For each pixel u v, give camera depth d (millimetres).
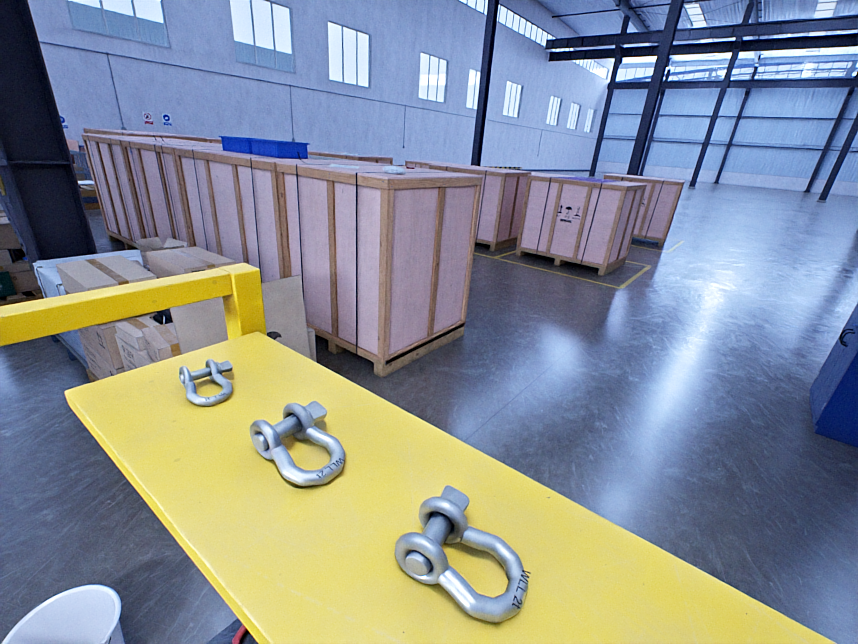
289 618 244
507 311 4548
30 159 3120
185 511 306
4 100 2927
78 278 2199
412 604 256
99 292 446
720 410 3012
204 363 499
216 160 3603
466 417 2715
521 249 6897
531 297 5043
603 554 298
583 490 2196
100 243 5872
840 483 2389
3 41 2839
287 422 367
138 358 2012
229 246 3958
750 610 268
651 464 2423
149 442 369
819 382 3083
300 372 496
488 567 282
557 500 341
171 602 1536
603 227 6007
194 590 1582
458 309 3701
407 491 339
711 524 2049
